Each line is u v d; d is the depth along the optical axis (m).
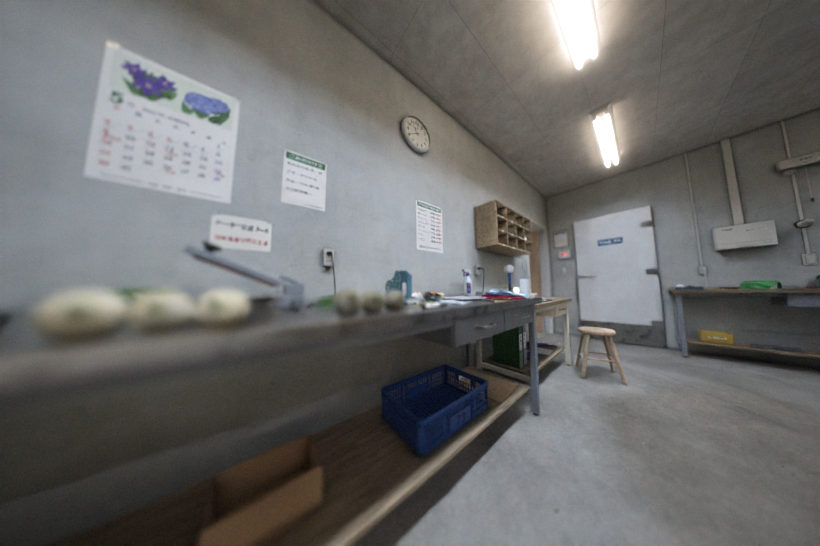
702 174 2.348
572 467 0.885
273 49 0.968
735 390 1.456
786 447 0.929
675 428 1.096
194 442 0.705
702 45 1.336
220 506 0.563
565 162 2.684
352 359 1.126
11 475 0.487
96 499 0.564
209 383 0.745
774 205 1.978
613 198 3.003
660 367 1.927
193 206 0.753
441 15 1.195
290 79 1.012
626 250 2.816
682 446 0.969
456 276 1.801
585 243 3.206
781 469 0.820
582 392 1.527
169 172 0.716
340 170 1.161
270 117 0.943
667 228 2.560
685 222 2.442
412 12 1.180
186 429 0.696
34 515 0.502
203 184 0.775
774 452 0.905
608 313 2.942
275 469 0.659
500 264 2.369
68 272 0.566
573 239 3.403
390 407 0.956
